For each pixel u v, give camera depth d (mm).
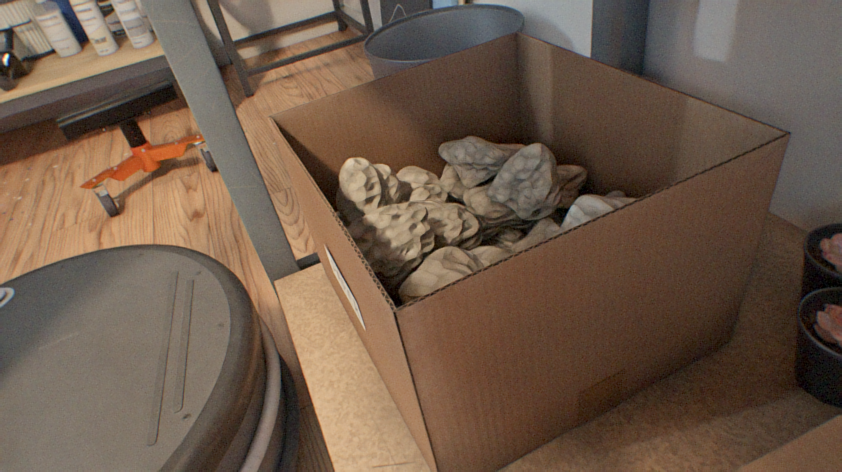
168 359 580
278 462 641
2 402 575
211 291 659
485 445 451
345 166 595
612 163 599
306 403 832
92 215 1434
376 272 528
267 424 595
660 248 406
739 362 527
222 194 1397
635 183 577
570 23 957
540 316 389
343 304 661
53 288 725
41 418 547
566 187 620
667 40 769
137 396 547
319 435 783
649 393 518
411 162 707
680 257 423
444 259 446
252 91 1928
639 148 550
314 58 2127
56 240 1365
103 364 592
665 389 519
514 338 390
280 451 650
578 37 951
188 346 590
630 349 465
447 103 681
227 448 519
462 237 588
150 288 686
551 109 667
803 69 606
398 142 683
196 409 520
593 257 378
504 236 636
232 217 1299
